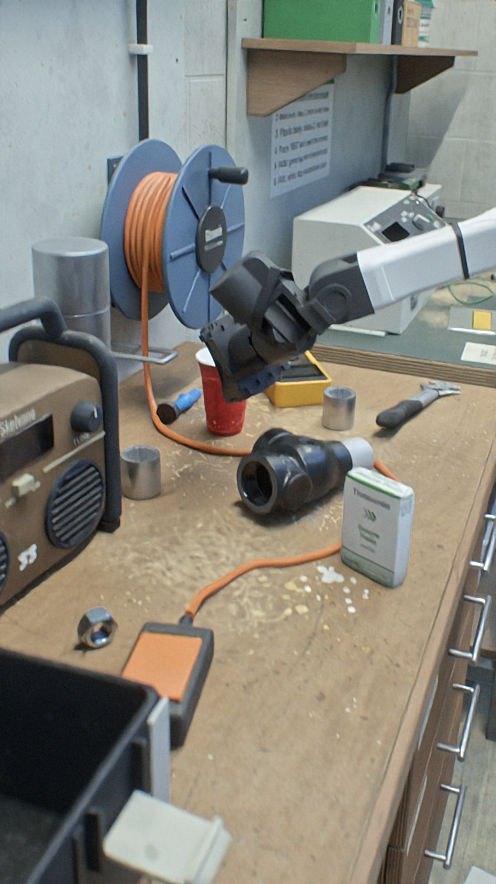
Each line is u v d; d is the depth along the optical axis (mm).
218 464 1113
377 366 1681
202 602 839
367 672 756
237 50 1580
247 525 976
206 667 725
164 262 1146
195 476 1080
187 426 1217
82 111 1147
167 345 1489
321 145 2128
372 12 1594
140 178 1232
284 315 938
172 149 1311
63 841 434
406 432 1233
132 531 953
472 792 1757
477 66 2972
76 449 862
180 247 1178
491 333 1812
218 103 1588
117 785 487
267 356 966
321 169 2156
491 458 1167
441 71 2649
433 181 3138
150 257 1205
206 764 652
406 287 925
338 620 823
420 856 1209
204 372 1161
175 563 899
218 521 982
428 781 1154
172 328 1498
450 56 2628
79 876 451
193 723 691
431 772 1178
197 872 463
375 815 616
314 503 1030
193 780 638
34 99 1048
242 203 1362
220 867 572
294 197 1996
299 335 945
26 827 583
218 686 731
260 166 1769
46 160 1089
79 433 864
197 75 1492
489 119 3013
